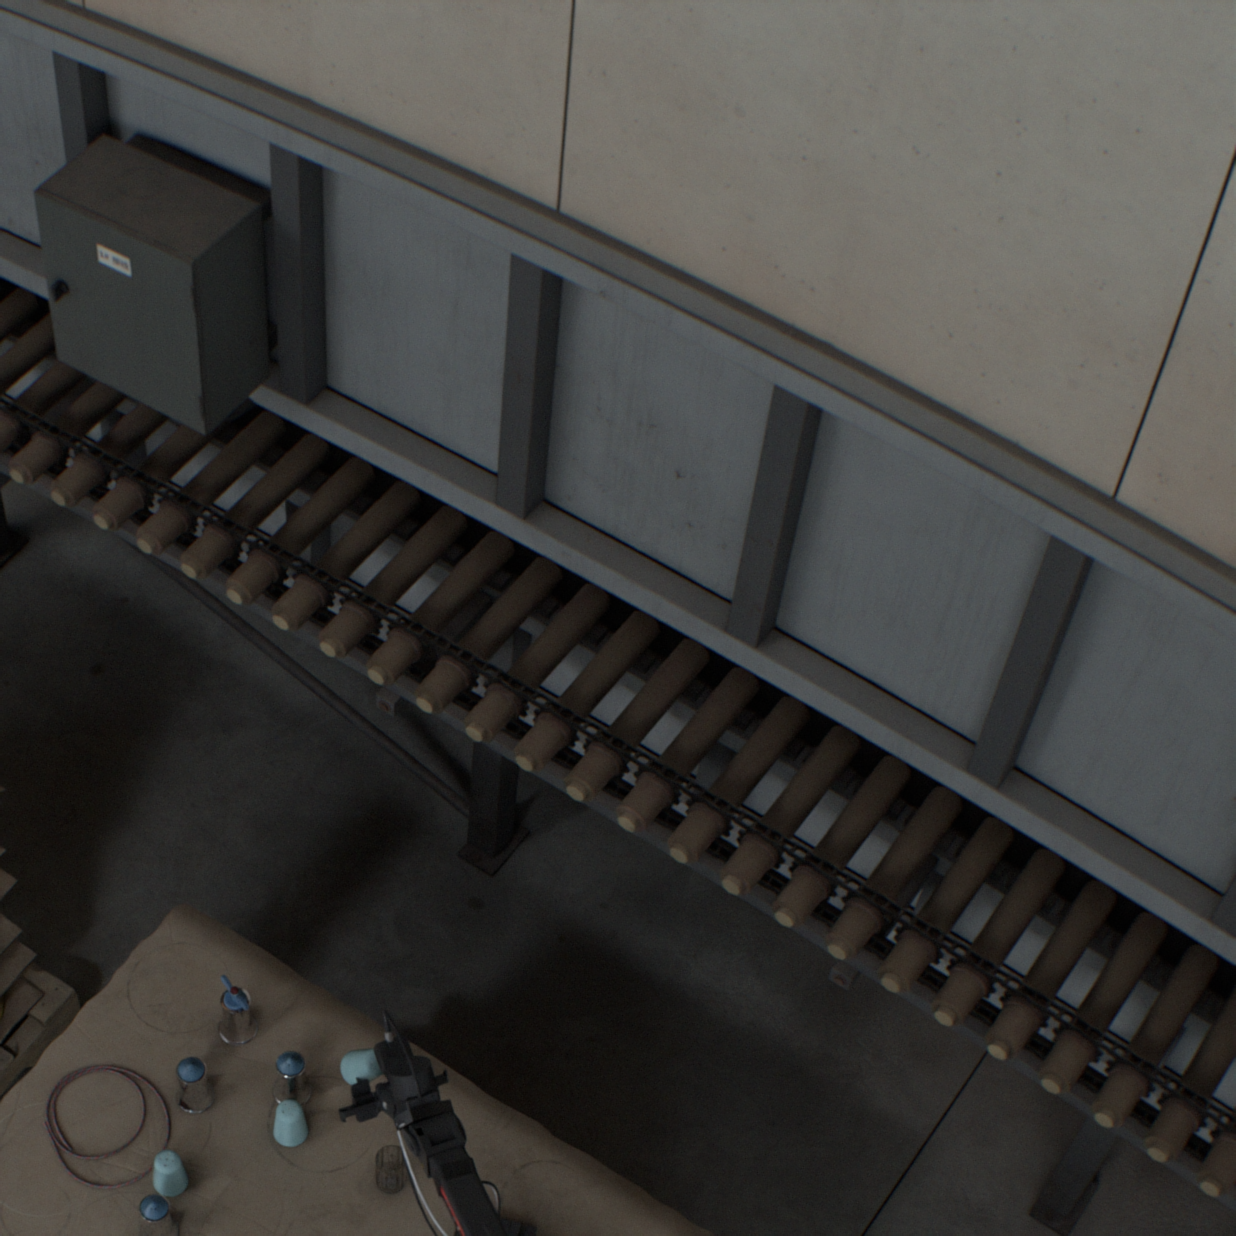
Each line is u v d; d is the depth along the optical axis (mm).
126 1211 3683
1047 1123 4570
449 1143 3243
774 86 2811
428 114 3260
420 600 4395
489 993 4719
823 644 3736
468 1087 3779
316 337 3888
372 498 4284
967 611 3445
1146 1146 3514
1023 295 2831
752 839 3712
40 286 4211
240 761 4977
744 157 2949
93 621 5154
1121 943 3642
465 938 4775
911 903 4138
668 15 2820
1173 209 2557
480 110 3187
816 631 3722
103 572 5216
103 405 4173
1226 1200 3565
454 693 3878
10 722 5036
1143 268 2662
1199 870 3542
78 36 3549
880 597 3553
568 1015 4694
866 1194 4510
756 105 2858
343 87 3321
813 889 3678
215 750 4991
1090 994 3596
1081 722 3467
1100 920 3658
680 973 4732
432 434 3957
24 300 4295
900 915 3626
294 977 3874
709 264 3160
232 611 4812
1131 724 3393
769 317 3162
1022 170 2664
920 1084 4613
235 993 3704
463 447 3932
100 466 4097
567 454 3770
